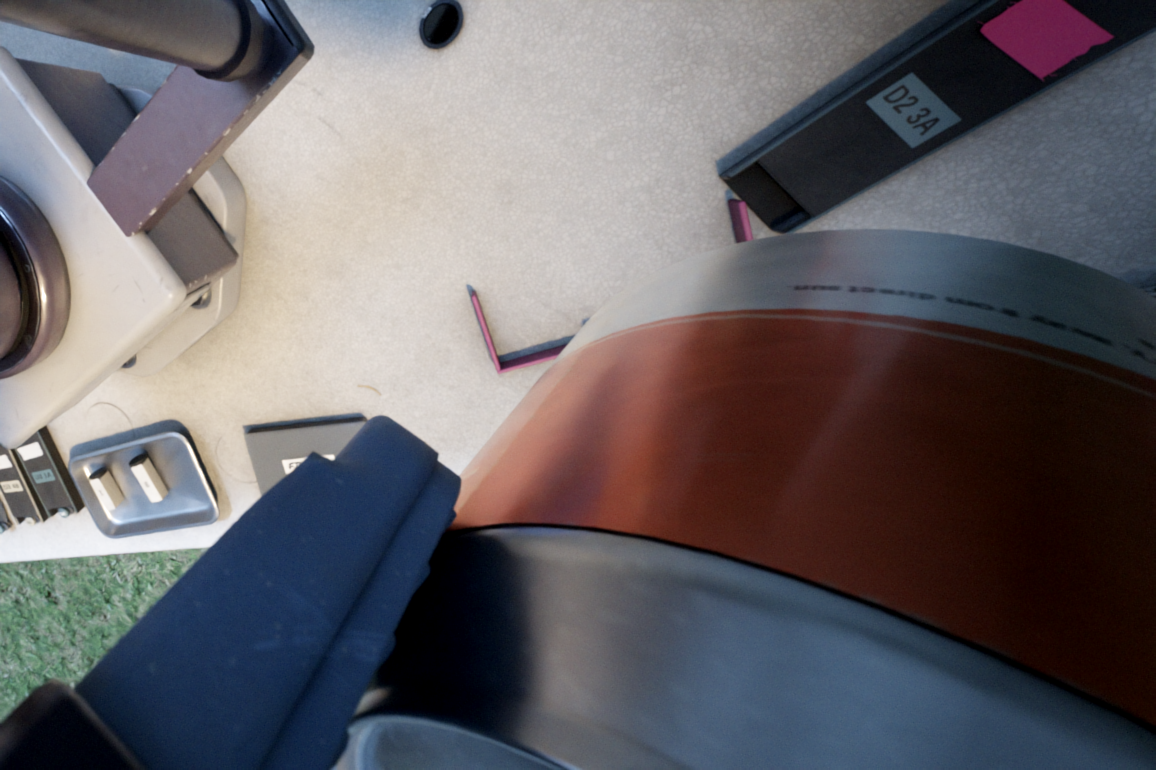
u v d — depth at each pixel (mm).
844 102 311
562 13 349
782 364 64
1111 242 315
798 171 326
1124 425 56
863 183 320
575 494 55
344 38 396
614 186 370
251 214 468
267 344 507
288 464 529
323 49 403
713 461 53
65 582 1959
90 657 2097
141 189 309
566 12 348
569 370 86
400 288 444
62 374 383
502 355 434
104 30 156
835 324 69
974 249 82
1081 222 315
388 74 393
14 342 356
